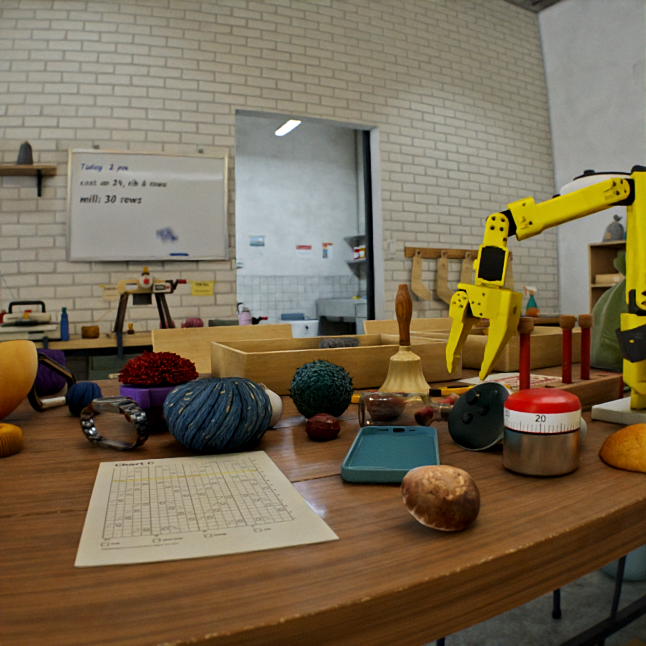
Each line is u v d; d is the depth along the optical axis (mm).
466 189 3984
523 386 594
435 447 467
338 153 7242
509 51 4170
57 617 215
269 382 810
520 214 553
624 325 547
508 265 4109
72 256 2826
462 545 296
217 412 490
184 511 354
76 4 2742
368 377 866
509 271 4113
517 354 1004
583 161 4097
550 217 543
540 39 4334
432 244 3856
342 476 419
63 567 265
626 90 3637
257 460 478
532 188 4286
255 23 3231
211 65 3126
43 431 585
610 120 3811
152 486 405
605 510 326
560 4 4068
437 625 263
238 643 217
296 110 3379
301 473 443
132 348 2466
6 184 2658
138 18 2910
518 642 1271
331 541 310
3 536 297
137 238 2978
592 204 525
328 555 291
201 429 488
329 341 1074
